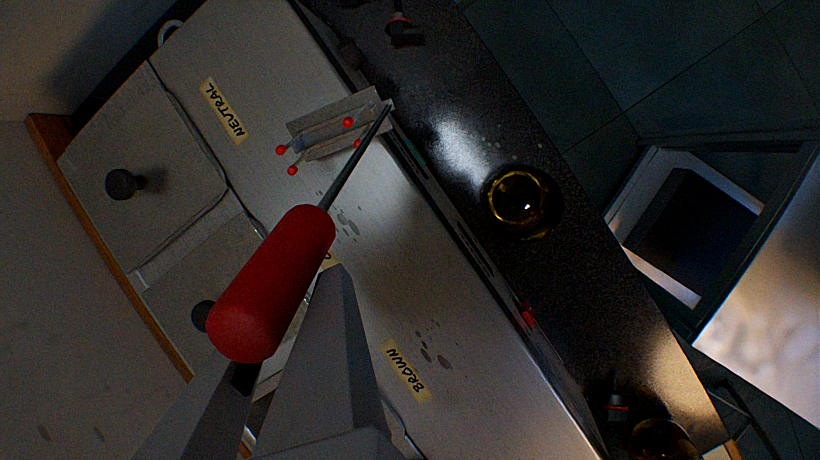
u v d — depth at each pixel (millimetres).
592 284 484
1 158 454
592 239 477
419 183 338
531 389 323
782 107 1161
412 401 342
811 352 531
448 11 467
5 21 363
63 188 509
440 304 326
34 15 388
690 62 1194
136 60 540
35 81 470
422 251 322
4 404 320
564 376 409
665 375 484
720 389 1316
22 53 418
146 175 342
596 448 325
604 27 1223
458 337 327
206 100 333
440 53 475
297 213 125
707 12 1162
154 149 337
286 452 60
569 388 389
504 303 350
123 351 471
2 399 321
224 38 323
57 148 522
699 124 1216
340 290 102
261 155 332
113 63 548
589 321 491
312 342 88
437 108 485
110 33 495
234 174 339
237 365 100
